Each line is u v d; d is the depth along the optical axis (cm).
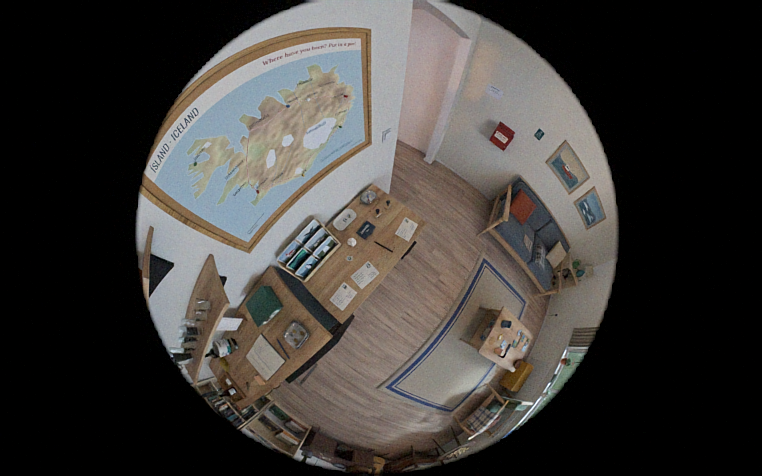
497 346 82.4
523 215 126.1
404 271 157.0
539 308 124.3
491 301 139.7
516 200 128.3
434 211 185.4
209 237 28.3
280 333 54.8
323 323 64.9
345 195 93.6
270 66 12.1
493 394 62.0
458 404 79.7
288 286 69.0
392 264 86.8
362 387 103.1
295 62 15.9
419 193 195.3
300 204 64.8
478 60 48.8
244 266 51.4
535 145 78.9
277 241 65.4
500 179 156.5
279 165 40.6
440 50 62.5
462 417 63.0
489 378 92.5
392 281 152.9
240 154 25.4
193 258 22.7
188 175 12.6
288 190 51.8
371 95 47.1
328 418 73.4
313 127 40.5
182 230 16.1
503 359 74.1
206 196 21.4
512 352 75.2
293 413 67.1
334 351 121.4
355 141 63.3
